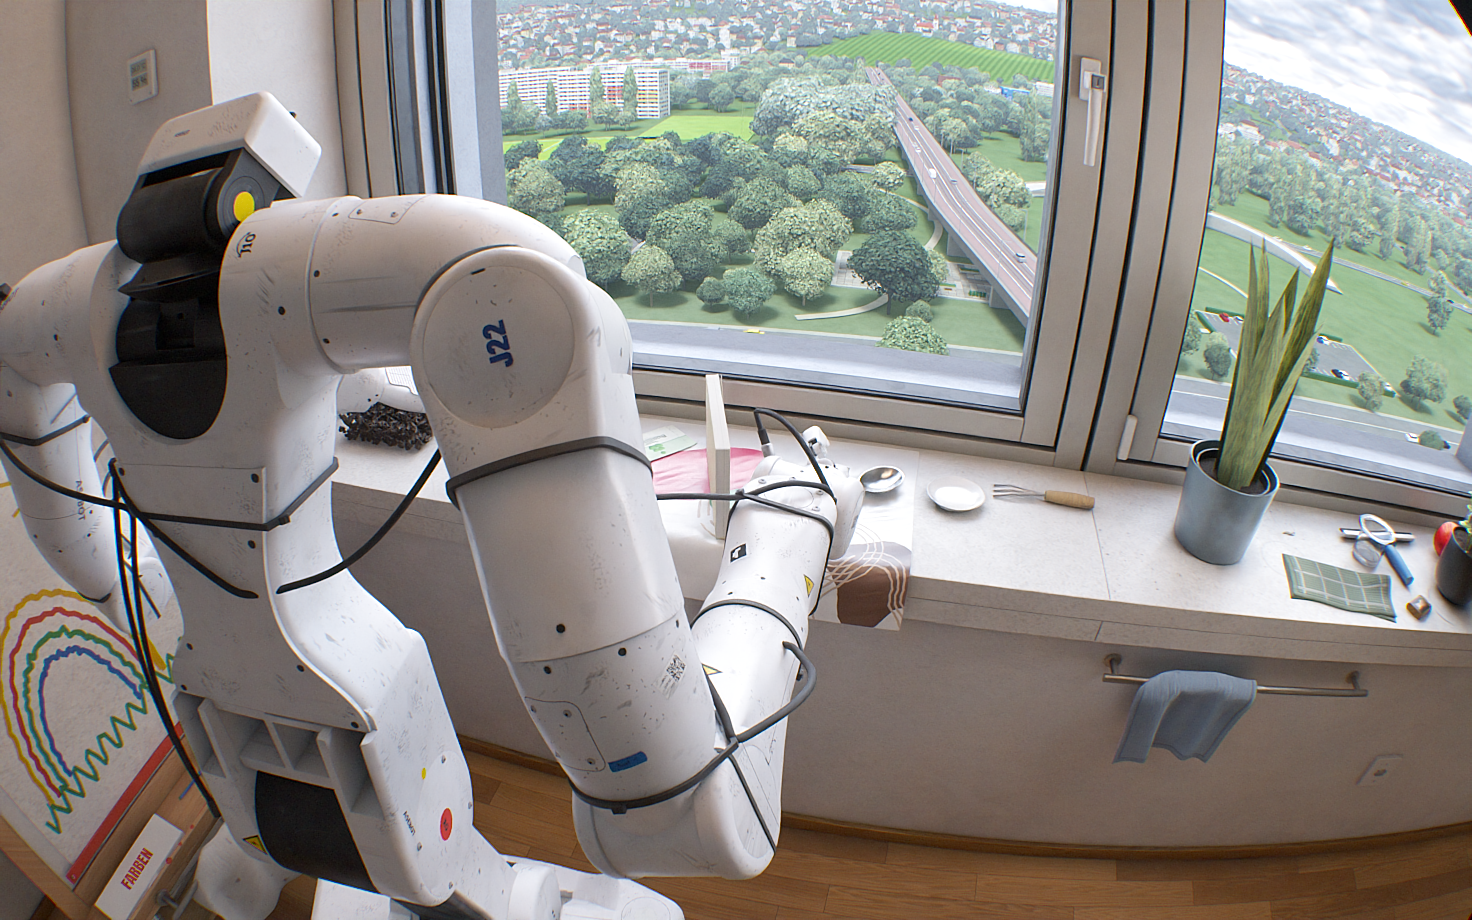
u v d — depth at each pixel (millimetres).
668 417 1417
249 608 450
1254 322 877
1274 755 1089
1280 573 1010
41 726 699
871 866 1371
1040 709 1152
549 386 350
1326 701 1000
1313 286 865
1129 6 850
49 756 700
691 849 374
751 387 1350
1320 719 1022
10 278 965
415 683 562
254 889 879
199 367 385
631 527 356
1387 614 894
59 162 1012
